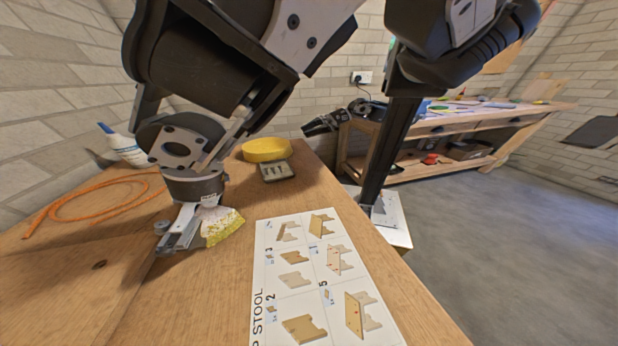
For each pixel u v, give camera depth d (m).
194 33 0.082
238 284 0.200
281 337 0.158
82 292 0.183
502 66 1.363
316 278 0.203
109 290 0.185
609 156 1.230
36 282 0.194
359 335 0.158
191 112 0.151
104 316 0.164
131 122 0.119
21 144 0.337
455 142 1.714
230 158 0.515
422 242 1.001
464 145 1.549
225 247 0.244
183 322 0.170
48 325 0.159
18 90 0.354
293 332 0.161
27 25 0.399
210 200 0.191
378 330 0.161
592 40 1.178
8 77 0.345
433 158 1.393
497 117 0.974
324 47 0.090
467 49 0.160
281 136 1.291
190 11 0.070
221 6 0.058
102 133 0.509
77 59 0.495
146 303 0.185
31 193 0.333
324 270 0.212
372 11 0.888
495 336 0.639
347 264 0.218
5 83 0.339
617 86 1.138
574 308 0.708
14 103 0.343
